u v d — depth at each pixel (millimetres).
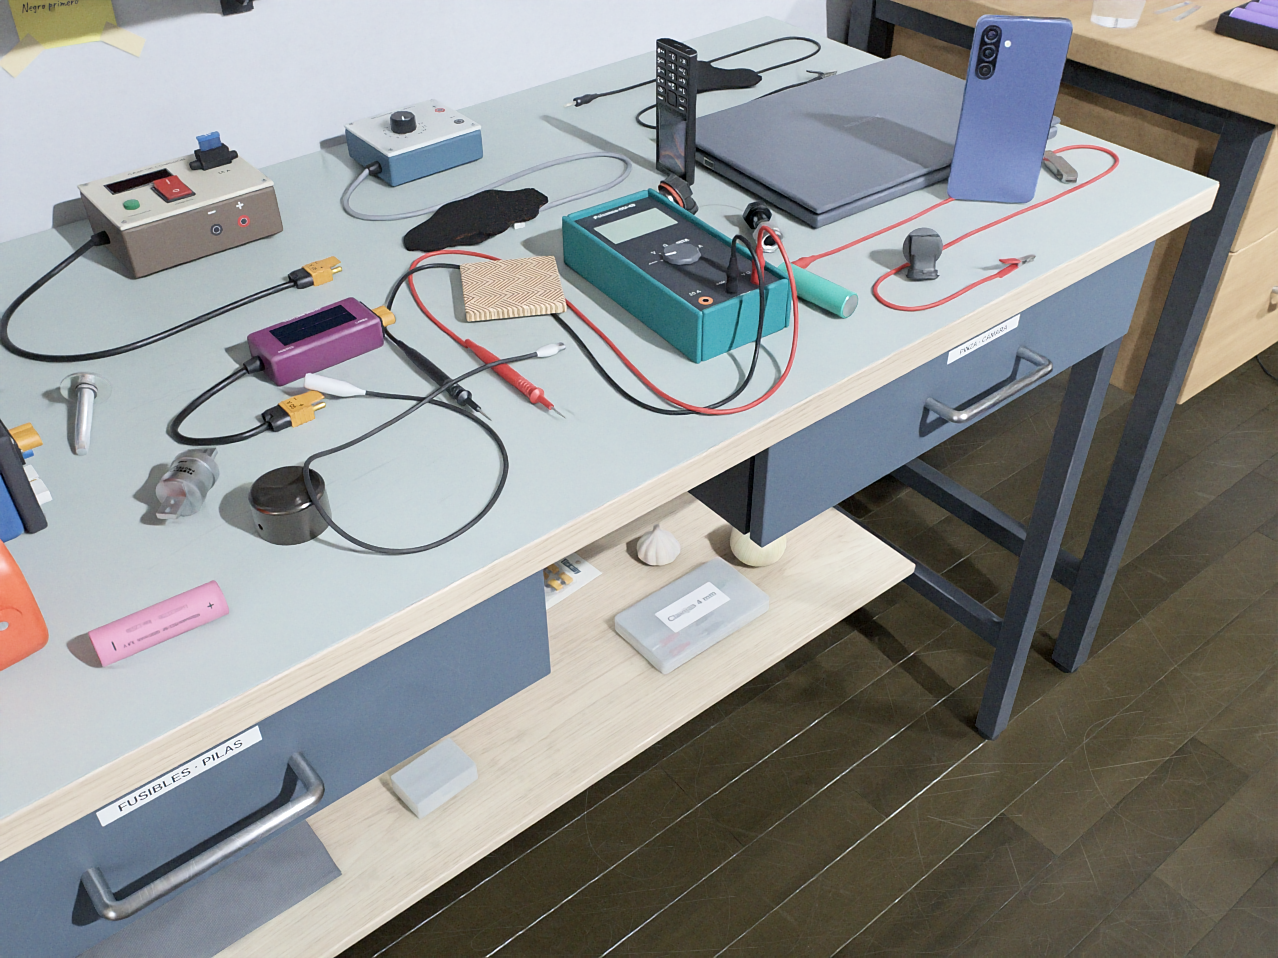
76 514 757
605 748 1347
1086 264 1016
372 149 1102
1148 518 1950
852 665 1710
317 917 1193
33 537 740
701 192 1097
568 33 1293
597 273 954
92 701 640
